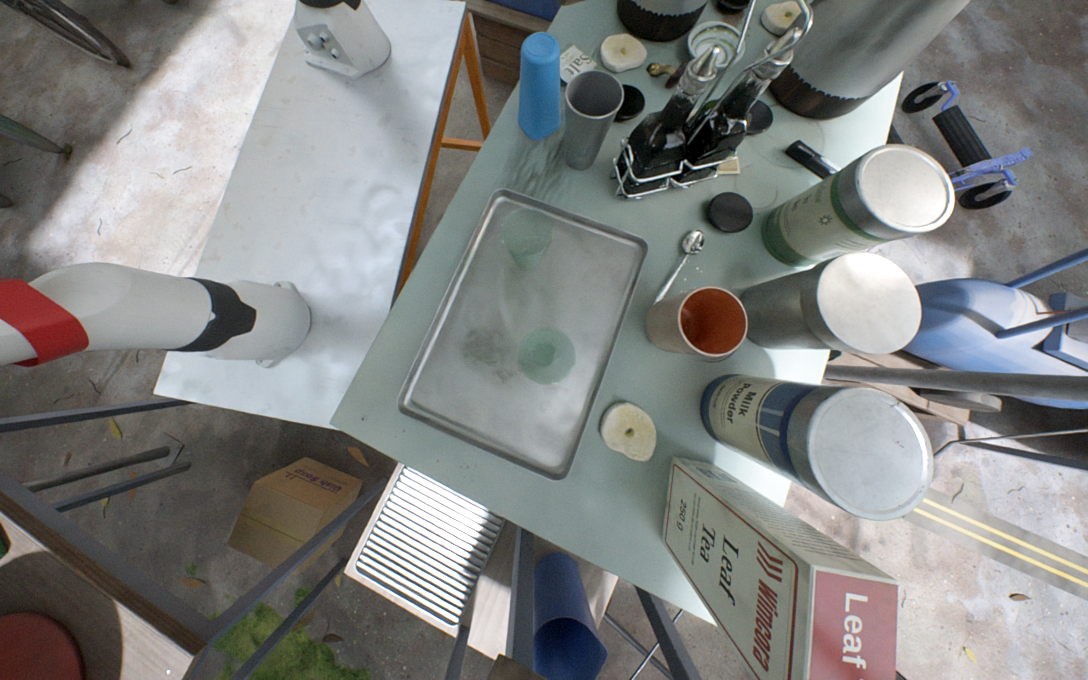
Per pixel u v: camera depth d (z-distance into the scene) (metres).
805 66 0.330
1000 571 0.898
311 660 0.905
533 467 0.296
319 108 0.548
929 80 1.244
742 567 0.187
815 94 0.341
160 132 1.290
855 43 0.291
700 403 0.311
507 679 0.200
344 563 0.937
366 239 0.497
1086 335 0.509
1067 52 1.257
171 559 0.968
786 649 0.148
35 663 0.348
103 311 0.246
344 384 0.453
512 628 0.249
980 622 0.873
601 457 0.306
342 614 0.928
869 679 0.135
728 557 0.201
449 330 0.331
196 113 1.304
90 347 0.253
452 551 0.510
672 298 0.280
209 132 1.282
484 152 0.375
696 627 0.898
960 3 0.251
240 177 0.525
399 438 0.314
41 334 0.213
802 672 0.138
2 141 1.309
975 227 1.115
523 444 0.307
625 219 0.354
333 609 0.931
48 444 1.048
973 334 0.597
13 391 1.088
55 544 0.427
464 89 1.288
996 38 1.278
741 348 0.322
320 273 0.488
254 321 0.385
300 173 0.524
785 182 0.358
